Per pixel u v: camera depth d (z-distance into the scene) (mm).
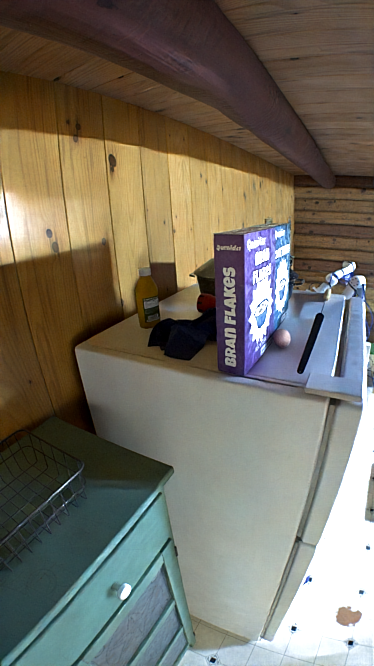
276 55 582
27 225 684
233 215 1836
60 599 359
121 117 881
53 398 838
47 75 587
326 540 1737
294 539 718
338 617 1240
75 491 570
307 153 1331
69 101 694
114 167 907
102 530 486
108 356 764
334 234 3431
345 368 635
